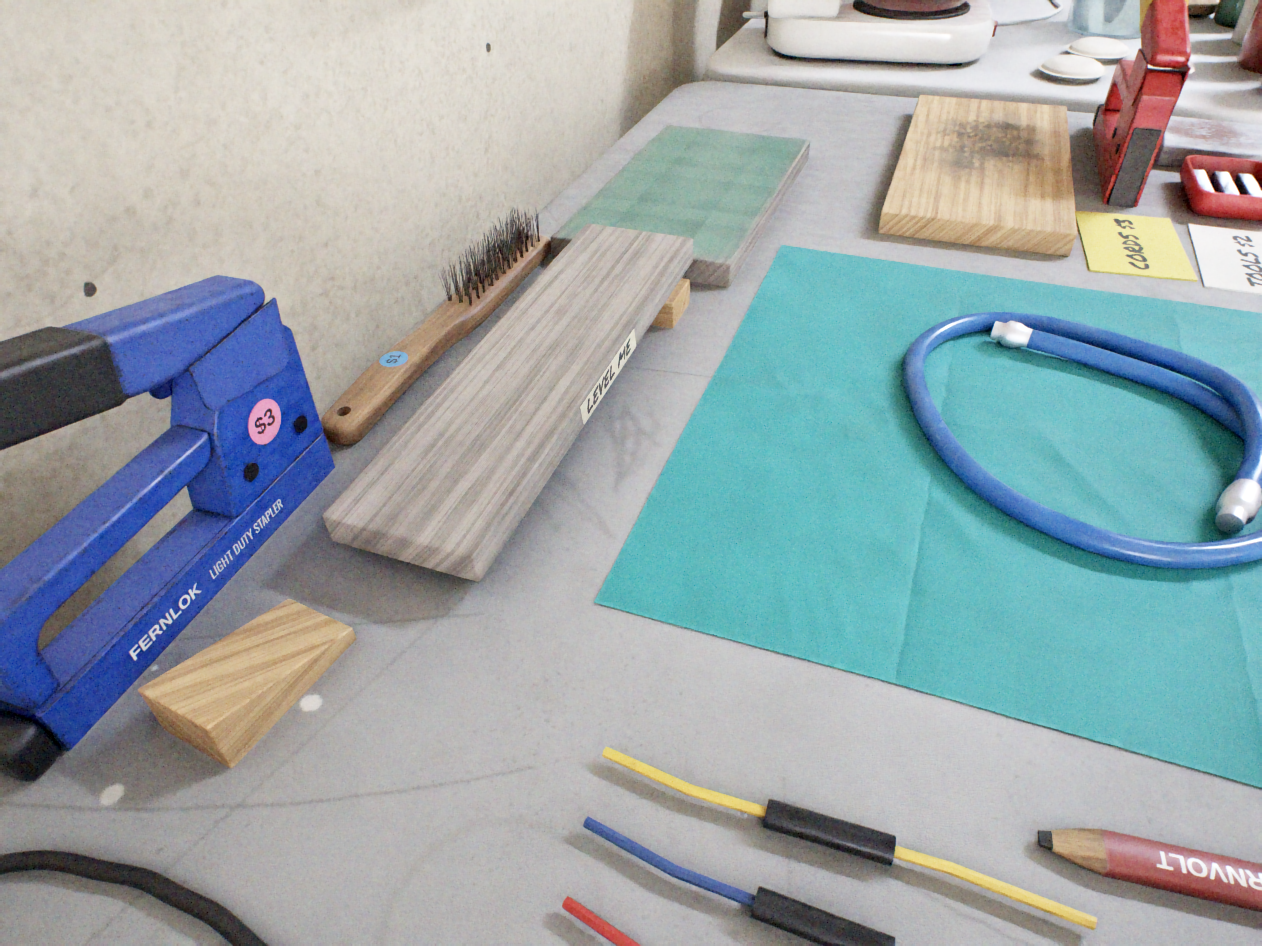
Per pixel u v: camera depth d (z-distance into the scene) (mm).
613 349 482
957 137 771
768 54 1062
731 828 302
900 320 564
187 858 298
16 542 402
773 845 297
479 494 395
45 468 408
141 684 355
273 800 314
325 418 470
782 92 944
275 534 422
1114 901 280
